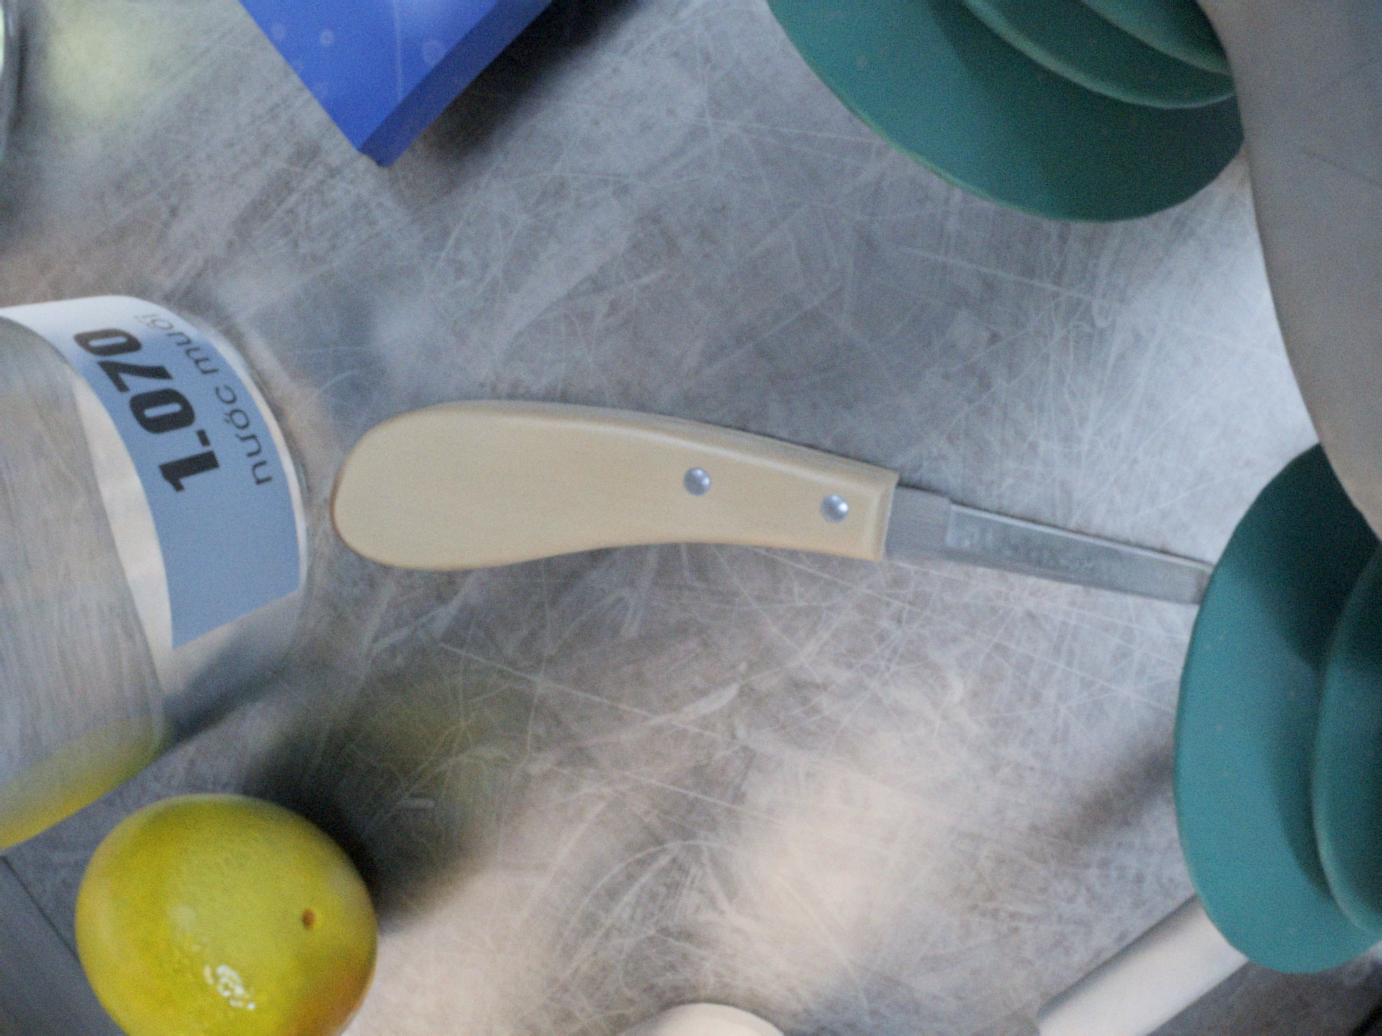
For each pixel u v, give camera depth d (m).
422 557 0.237
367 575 0.262
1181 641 0.213
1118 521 0.212
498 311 0.238
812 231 0.217
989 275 0.209
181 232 0.257
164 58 0.249
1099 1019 0.183
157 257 0.261
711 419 0.230
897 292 0.215
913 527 0.214
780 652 0.237
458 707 0.262
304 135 0.242
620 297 0.230
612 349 0.233
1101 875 0.228
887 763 0.236
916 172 0.209
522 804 0.263
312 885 0.238
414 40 0.202
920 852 0.238
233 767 0.288
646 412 0.234
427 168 0.236
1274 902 0.052
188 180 0.254
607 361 0.234
